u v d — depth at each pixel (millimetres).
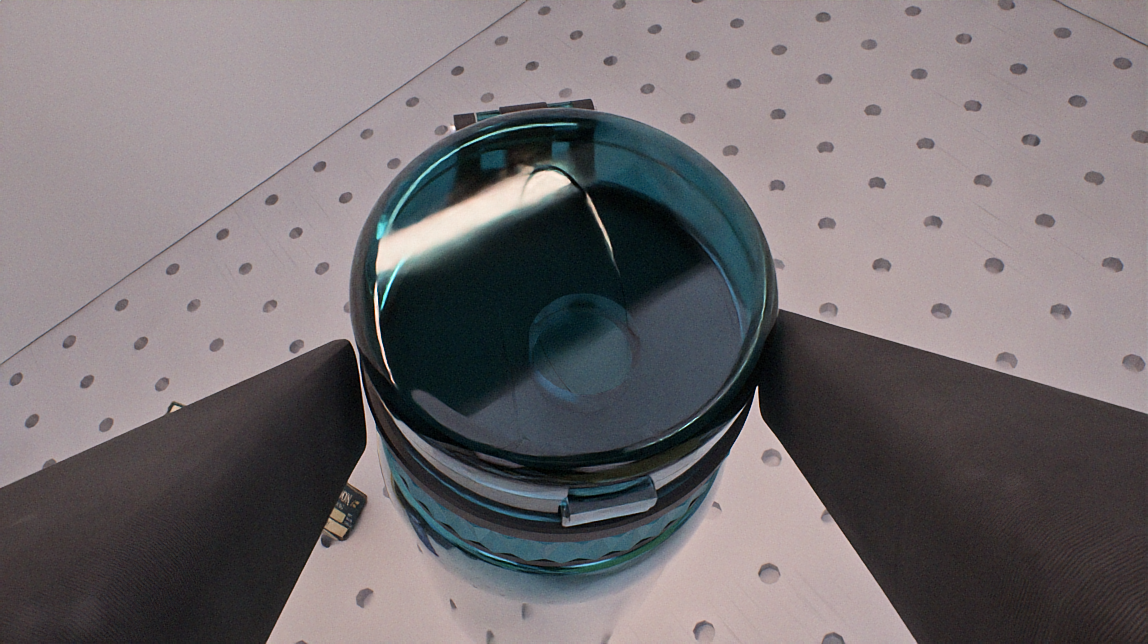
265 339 667
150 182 693
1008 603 64
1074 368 523
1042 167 601
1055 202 584
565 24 782
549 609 168
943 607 75
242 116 706
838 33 706
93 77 614
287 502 98
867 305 574
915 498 80
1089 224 571
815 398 110
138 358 684
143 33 616
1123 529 59
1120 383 513
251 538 86
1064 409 82
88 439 653
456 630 520
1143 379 511
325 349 129
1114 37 646
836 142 649
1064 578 59
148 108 653
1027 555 63
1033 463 71
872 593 482
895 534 85
